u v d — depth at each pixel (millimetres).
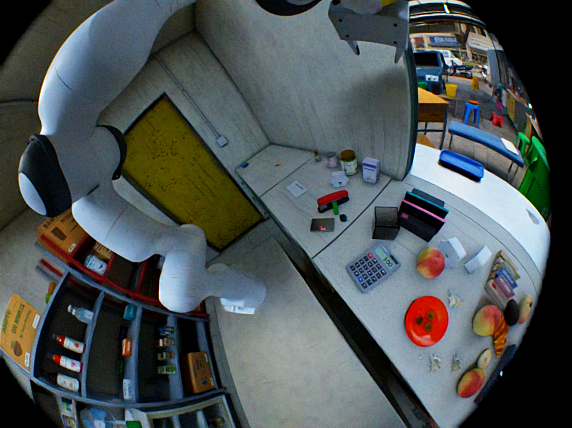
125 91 648
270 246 627
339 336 261
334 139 622
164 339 740
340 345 242
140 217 220
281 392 203
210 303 1507
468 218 141
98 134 117
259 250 645
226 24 392
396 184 397
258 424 127
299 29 249
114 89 76
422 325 126
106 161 141
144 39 55
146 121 937
